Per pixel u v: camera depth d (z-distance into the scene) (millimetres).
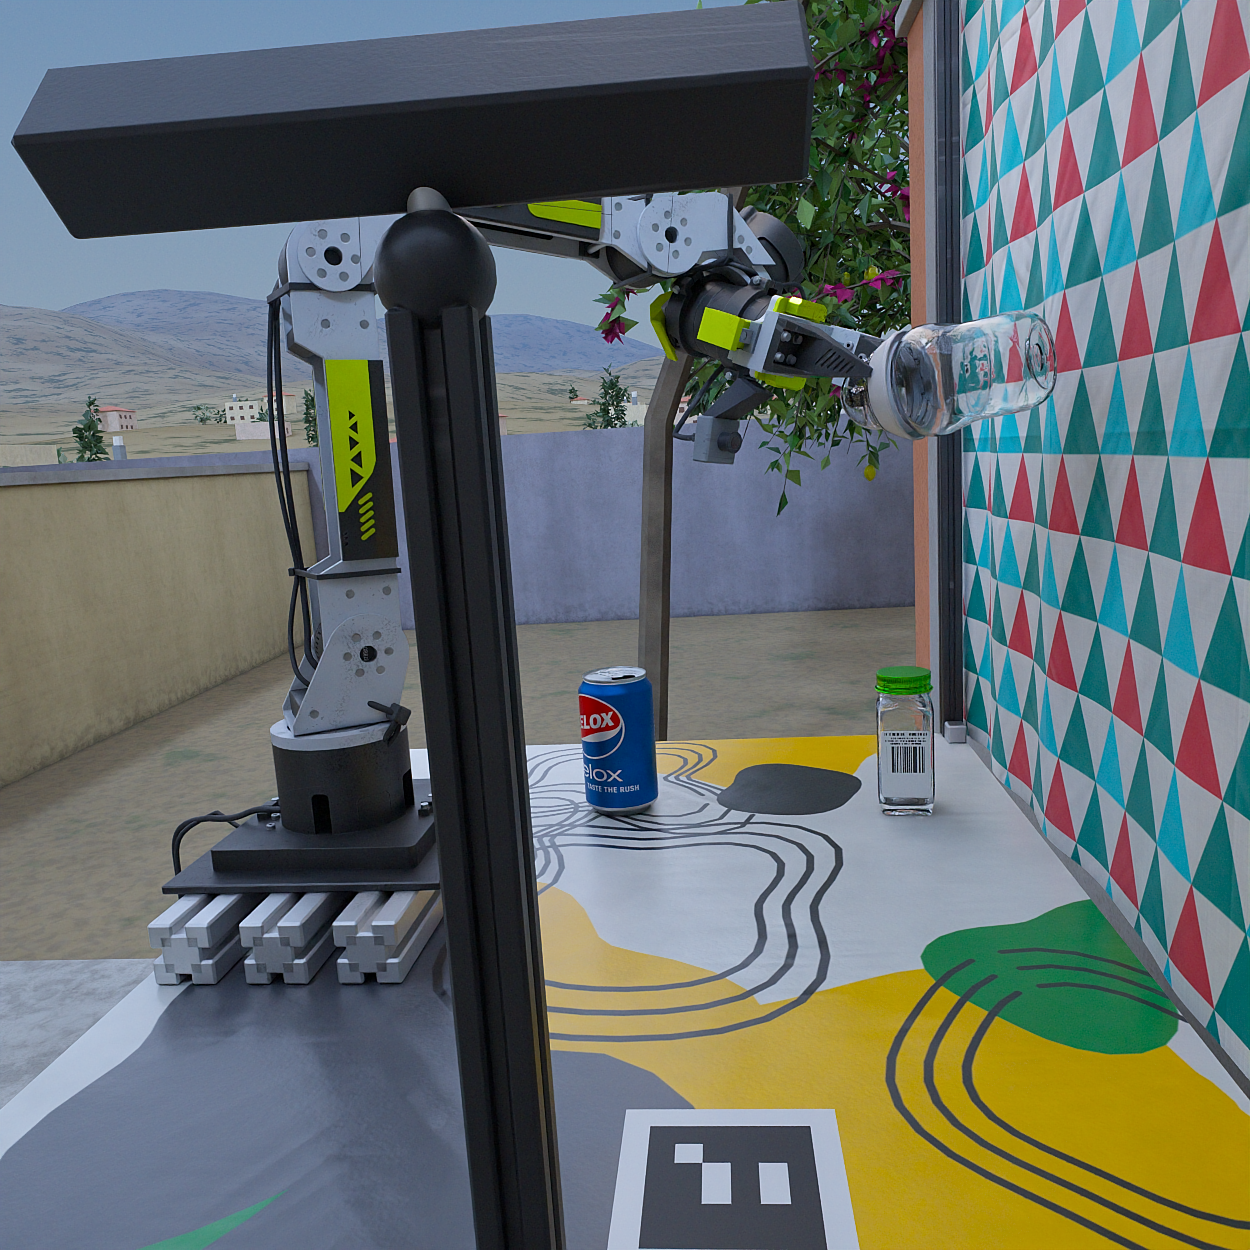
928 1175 426
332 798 690
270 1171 453
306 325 659
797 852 770
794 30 210
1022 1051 507
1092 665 677
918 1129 454
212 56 225
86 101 220
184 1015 590
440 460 234
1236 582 465
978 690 1006
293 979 616
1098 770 677
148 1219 428
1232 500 466
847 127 2547
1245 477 453
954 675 1028
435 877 649
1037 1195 411
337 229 655
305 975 615
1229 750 479
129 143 215
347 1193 436
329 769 687
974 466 974
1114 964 583
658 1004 570
